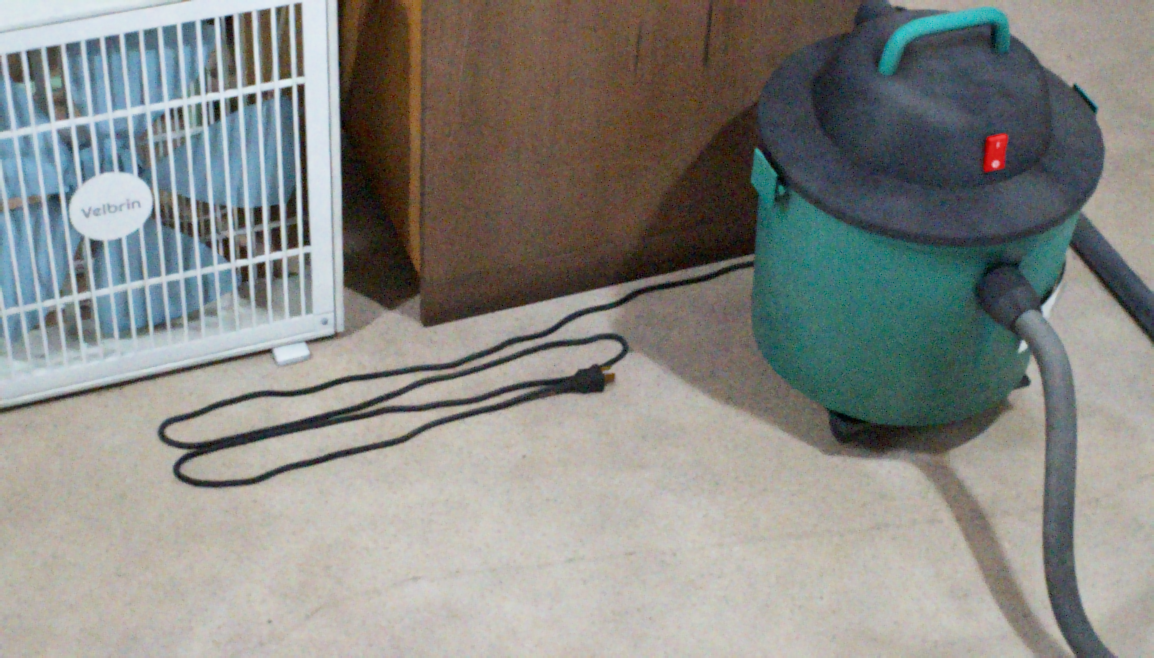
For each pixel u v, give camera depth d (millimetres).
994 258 2334
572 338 2699
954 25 2331
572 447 2560
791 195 2380
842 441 2570
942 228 2294
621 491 2512
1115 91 3141
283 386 2612
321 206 2529
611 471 2534
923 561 2454
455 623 2356
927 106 2307
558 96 2539
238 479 2486
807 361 2499
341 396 2604
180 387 2602
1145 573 2457
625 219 2707
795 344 2500
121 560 2398
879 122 2318
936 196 2316
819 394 2517
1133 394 2673
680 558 2440
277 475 2504
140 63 2358
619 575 2417
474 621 2359
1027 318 2306
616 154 2631
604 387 2637
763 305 2541
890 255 2332
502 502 2490
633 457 2553
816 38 2631
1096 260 2820
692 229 2762
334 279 2610
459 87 2476
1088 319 2772
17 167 2381
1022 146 2333
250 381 2615
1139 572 2458
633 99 2585
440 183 2557
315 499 2479
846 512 2504
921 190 2321
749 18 2571
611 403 2617
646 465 2544
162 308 2591
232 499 2473
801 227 2389
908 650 2358
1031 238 2326
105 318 2579
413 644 2331
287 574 2395
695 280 2781
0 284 2429
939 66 2352
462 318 2712
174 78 2396
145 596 2362
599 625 2363
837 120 2362
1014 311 2314
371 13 2614
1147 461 2589
